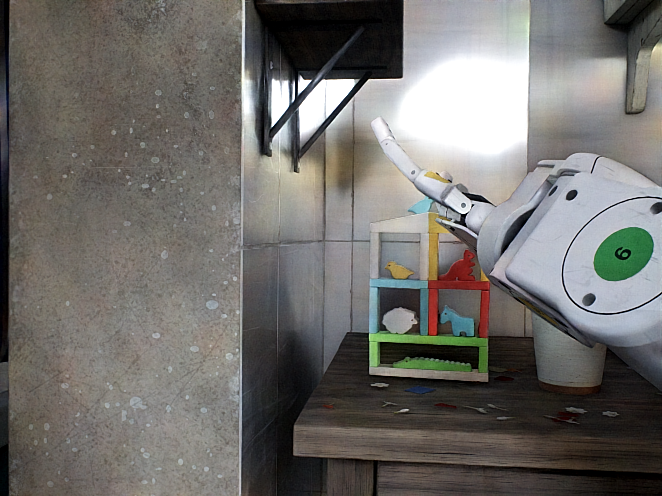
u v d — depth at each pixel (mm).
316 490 1119
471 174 1148
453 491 607
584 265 330
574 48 1125
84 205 596
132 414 595
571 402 690
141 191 590
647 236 310
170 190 587
